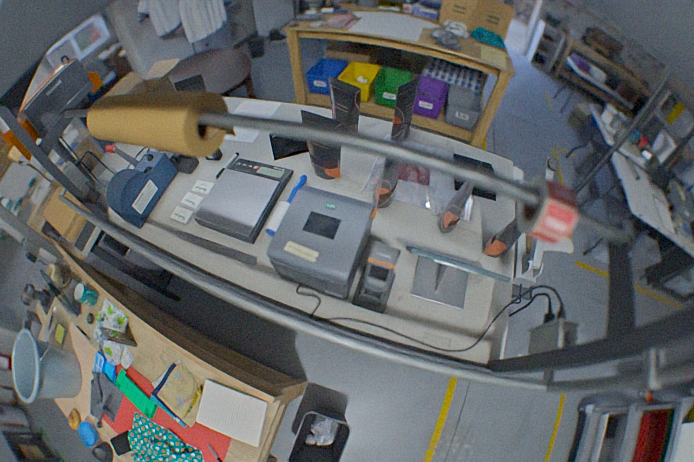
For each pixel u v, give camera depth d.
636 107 2.733
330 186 0.898
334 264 0.595
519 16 4.798
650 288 1.576
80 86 0.565
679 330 0.129
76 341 0.683
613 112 1.401
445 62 2.007
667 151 1.271
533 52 3.277
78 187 0.648
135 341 0.723
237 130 1.044
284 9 3.434
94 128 0.429
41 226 1.142
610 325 0.271
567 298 1.597
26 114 0.374
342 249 0.611
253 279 0.747
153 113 0.370
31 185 1.137
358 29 1.633
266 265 0.767
